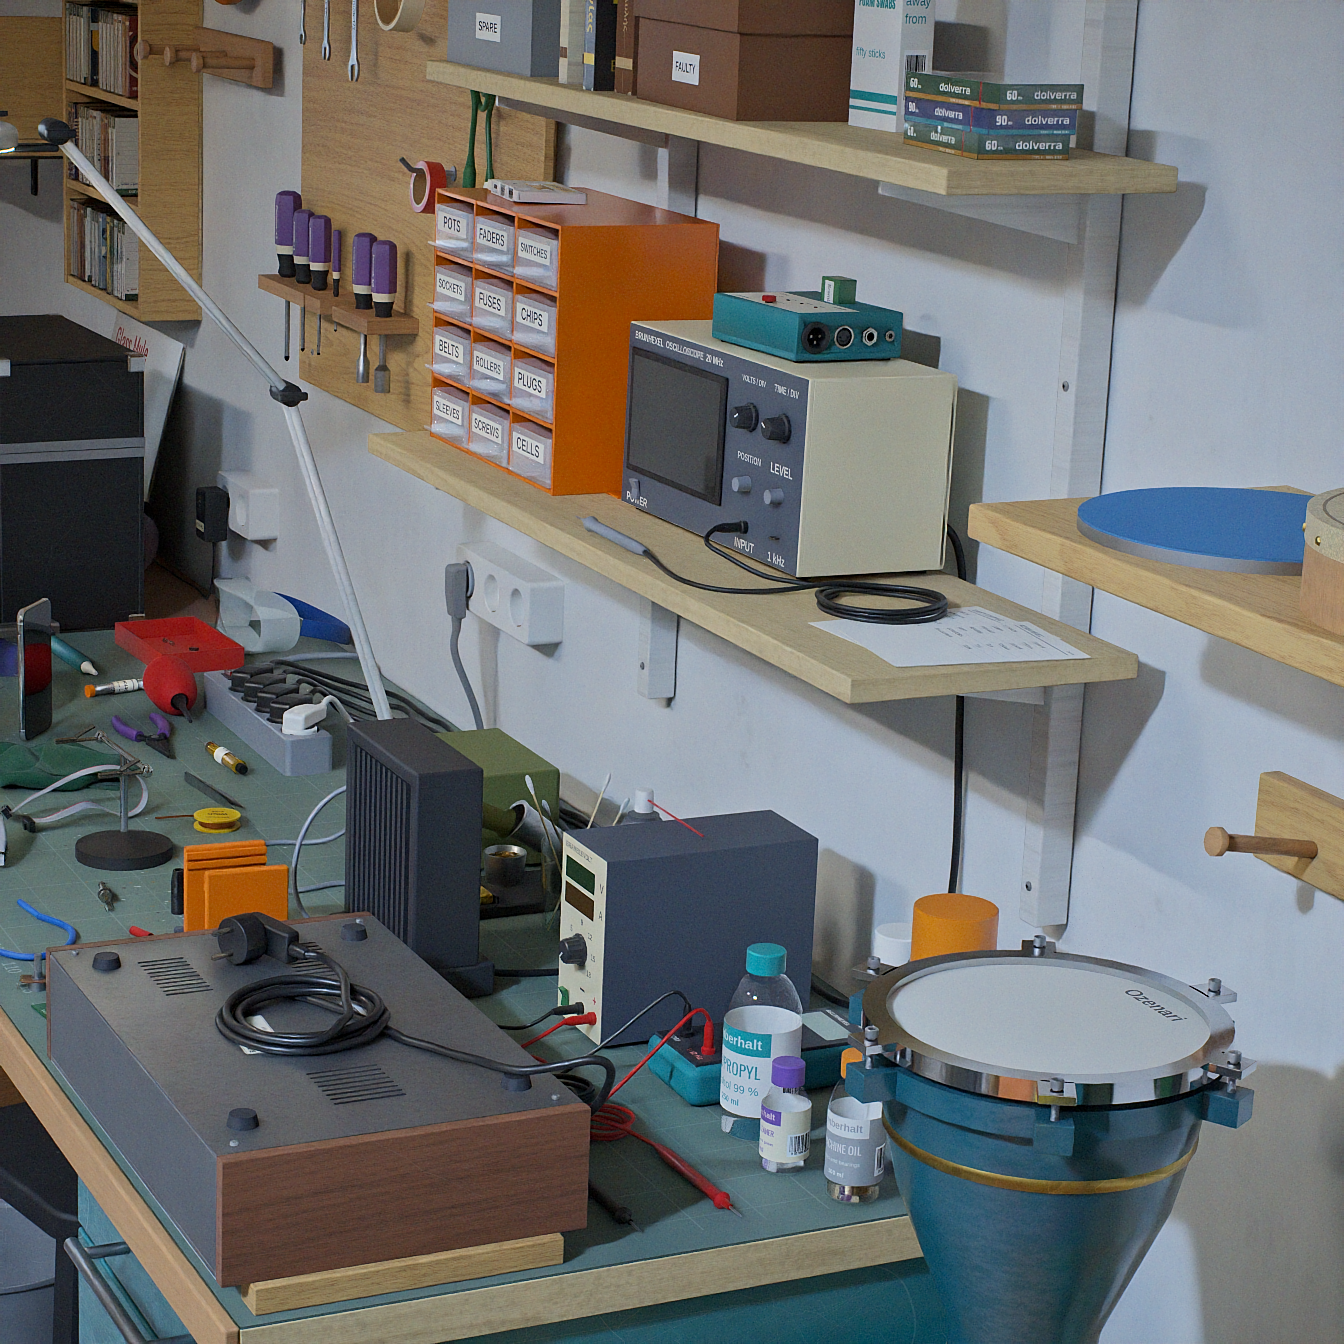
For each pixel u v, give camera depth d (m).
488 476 2.729
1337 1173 2.099
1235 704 2.164
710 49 2.365
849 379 2.340
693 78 2.396
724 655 2.867
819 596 2.295
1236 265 2.126
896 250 2.533
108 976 2.331
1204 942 2.218
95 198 4.455
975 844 2.491
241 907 2.613
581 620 3.150
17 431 3.829
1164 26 2.180
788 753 2.768
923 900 2.289
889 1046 1.854
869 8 2.303
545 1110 2.118
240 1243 2.033
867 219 2.572
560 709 3.214
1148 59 2.200
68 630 3.924
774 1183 2.281
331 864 2.946
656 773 3.017
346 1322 2.060
